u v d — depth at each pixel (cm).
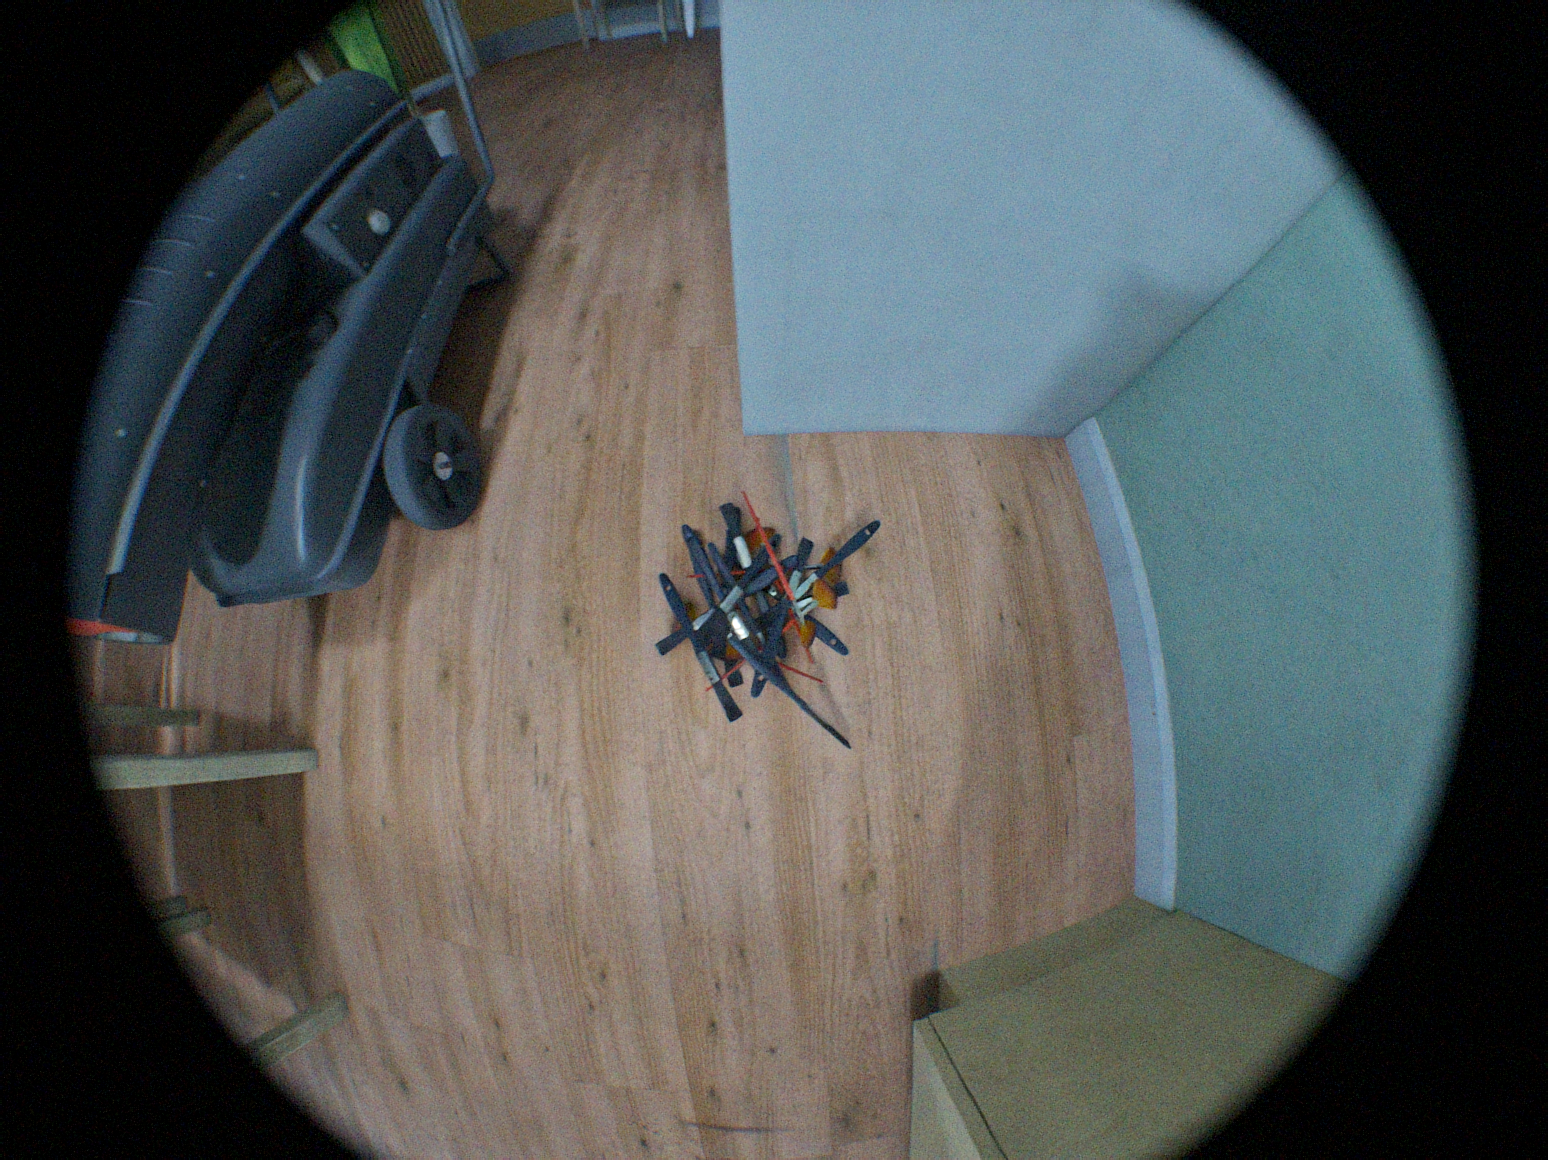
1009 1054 22.5
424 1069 29.1
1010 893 41.4
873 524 50.6
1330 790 18.0
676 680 47.9
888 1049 35.3
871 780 45.4
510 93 112.8
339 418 30.9
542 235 70.6
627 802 43.9
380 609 48.4
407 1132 23.4
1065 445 58.5
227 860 33.7
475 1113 27.7
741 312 35.2
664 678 47.9
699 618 46.5
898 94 16.3
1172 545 40.8
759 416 52.2
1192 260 23.6
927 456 56.6
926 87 15.6
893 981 38.4
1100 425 51.2
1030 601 51.5
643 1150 28.7
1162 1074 13.5
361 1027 29.6
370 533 37.8
